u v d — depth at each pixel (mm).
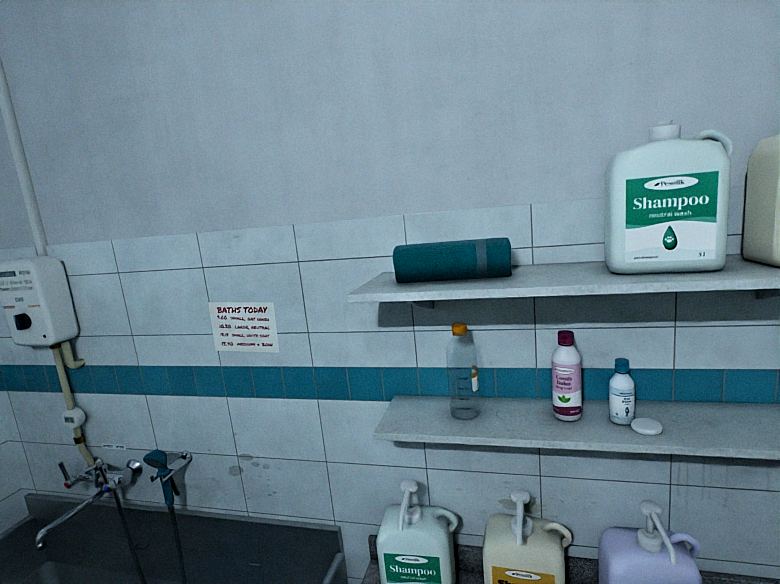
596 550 1155
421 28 999
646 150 775
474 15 967
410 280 946
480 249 896
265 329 1257
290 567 1406
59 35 1230
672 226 780
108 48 1202
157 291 1323
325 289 1186
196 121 1184
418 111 1039
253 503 1408
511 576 1029
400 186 1087
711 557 1084
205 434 1396
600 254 999
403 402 1150
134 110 1223
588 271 893
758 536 1046
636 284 753
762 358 963
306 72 1084
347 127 1088
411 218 1087
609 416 976
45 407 1548
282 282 1213
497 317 1087
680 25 881
